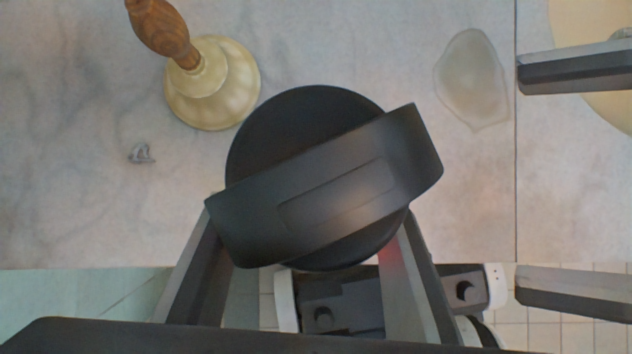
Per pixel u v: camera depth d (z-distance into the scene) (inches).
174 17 8.21
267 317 46.86
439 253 14.02
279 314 39.10
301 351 2.65
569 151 14.16
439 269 39.69
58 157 13.55
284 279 41.07
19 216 13.51
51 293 20.30
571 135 14.16
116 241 13.63
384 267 5.06
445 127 14.01
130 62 13.61
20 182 13.51
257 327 46.86
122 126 13.61
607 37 20.83
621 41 4.23
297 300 42.01
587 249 14.21
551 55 4.59
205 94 11.64
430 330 3.41
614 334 48.32
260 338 2.70
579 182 14.18
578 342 48.18
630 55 4.18
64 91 13.54
